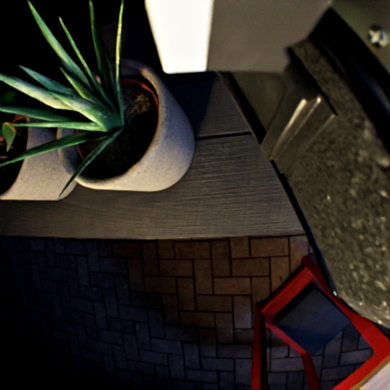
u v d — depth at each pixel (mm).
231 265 1232
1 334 1659
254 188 287
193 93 313
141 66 209
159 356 1281
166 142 210
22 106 154
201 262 1267
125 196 325
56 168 290
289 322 908
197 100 311
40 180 272
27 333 1558
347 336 1048
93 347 1393
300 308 903
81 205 342
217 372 1198
